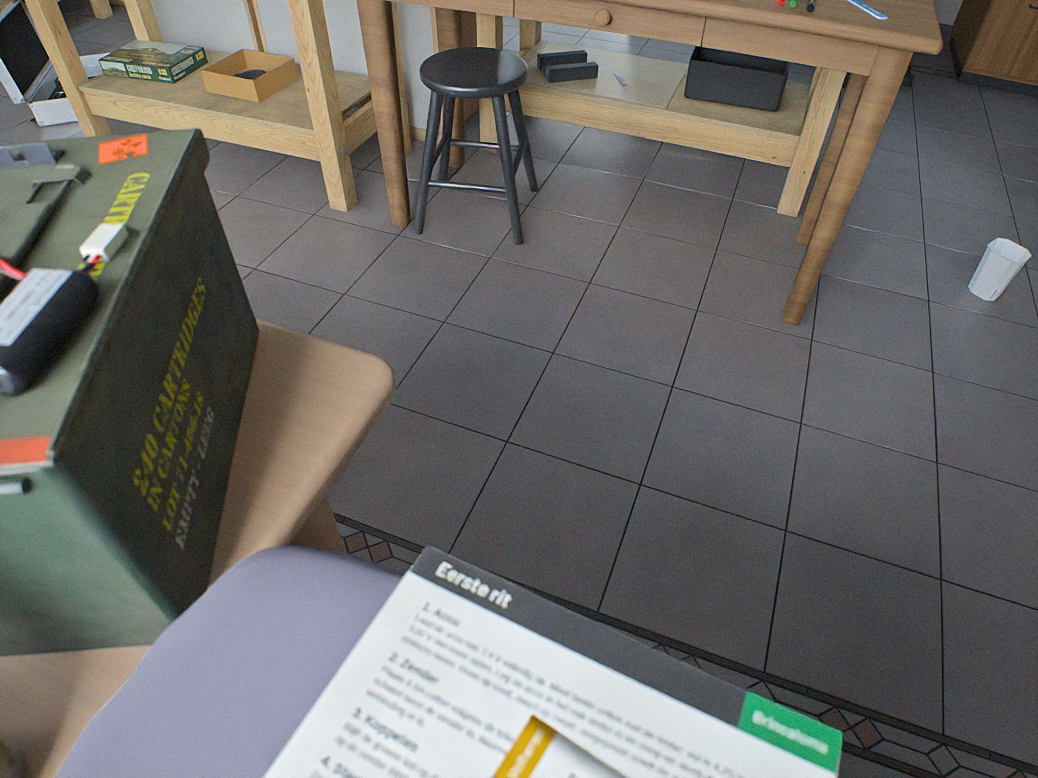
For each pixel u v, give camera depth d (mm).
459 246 1958
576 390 1569
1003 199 2199
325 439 513
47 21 1994
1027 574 1245
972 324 1749
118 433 327
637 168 2284
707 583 1236
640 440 1469
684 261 1920
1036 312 1792
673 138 2087
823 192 1848
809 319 1753
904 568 1259
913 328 1734
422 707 286
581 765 269
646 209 2107
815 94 1820
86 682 383
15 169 425
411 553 1274
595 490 1378
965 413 1530
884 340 1701
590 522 1325
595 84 2148
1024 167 2362
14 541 303
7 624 360
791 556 1275
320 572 336
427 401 1541
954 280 1881
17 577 325
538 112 2200
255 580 333
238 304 537
